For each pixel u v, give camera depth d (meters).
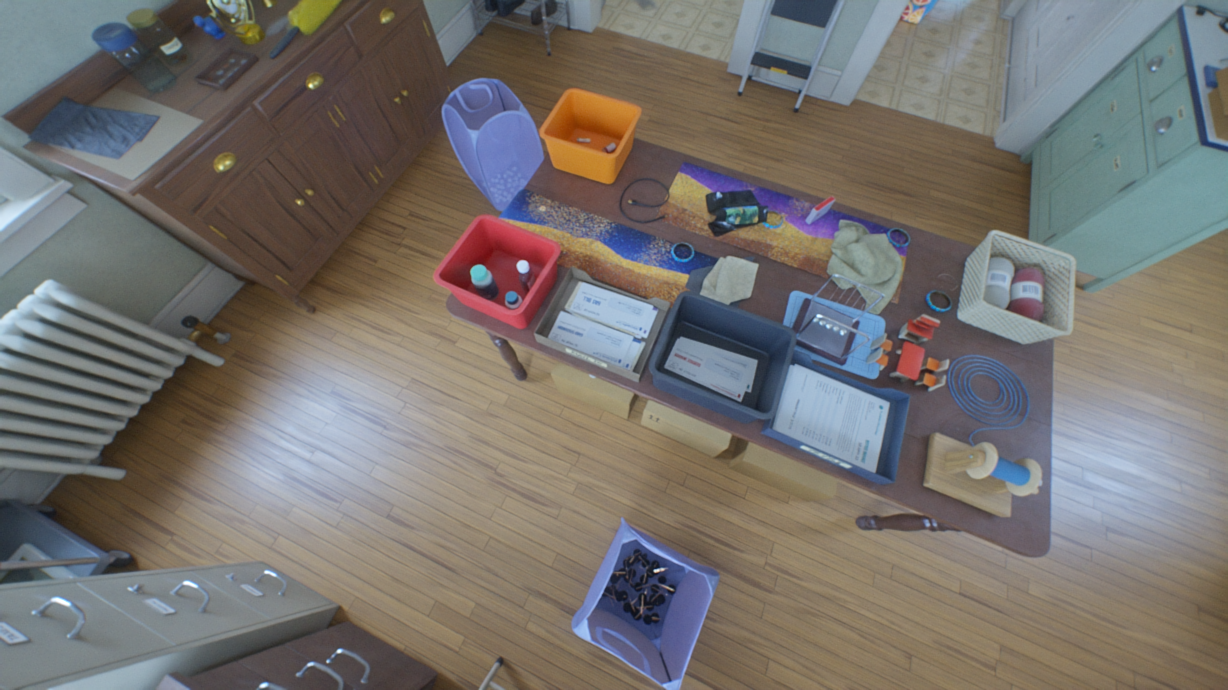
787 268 1.398
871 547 1.749
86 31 1.449
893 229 1.450
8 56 1.325
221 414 1.945
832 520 1.790
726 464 1.878
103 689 0.893
